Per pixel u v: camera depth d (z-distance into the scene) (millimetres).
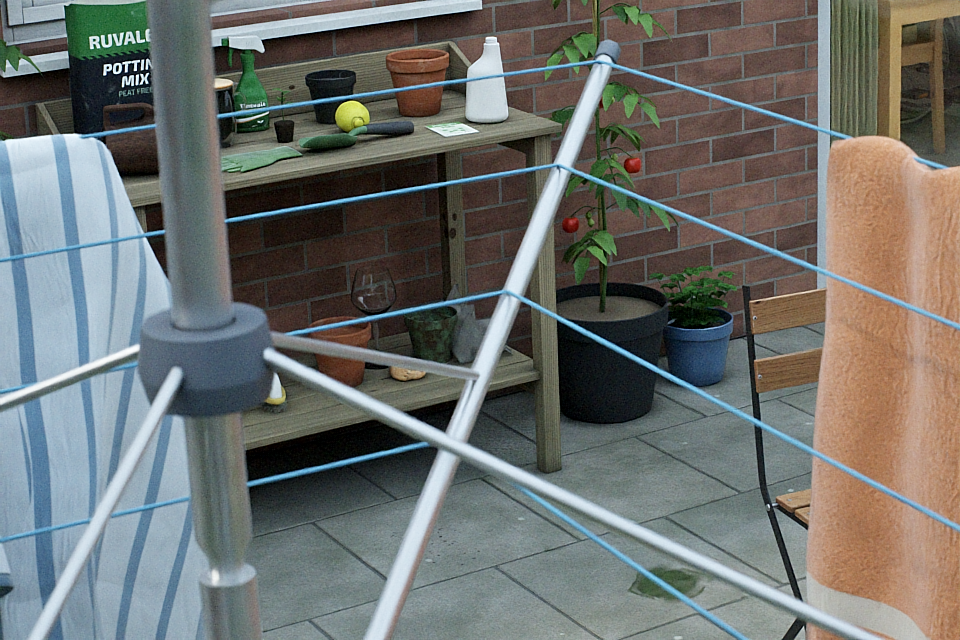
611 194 5517
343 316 4866
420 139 4603
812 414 5290
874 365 1853
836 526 1917
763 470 3677
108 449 1977
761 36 5674
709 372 5488
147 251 2022
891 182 1798
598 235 5158
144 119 4318
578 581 4374
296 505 4795
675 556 1245
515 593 4324
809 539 1967
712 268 5504
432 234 5236
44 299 1922
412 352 5034
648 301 5388
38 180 1902
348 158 4450
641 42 5456
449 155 5098
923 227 1752
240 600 1324
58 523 1930
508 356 4991
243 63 4687
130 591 2028
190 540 2087
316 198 5027
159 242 4820
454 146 4571
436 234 5242
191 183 1239
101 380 1915
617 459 5026
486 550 4535
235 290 4961
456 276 5192
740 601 4261
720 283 5525
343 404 4699
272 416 4634
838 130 6190
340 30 4956
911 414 1840
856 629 1233
